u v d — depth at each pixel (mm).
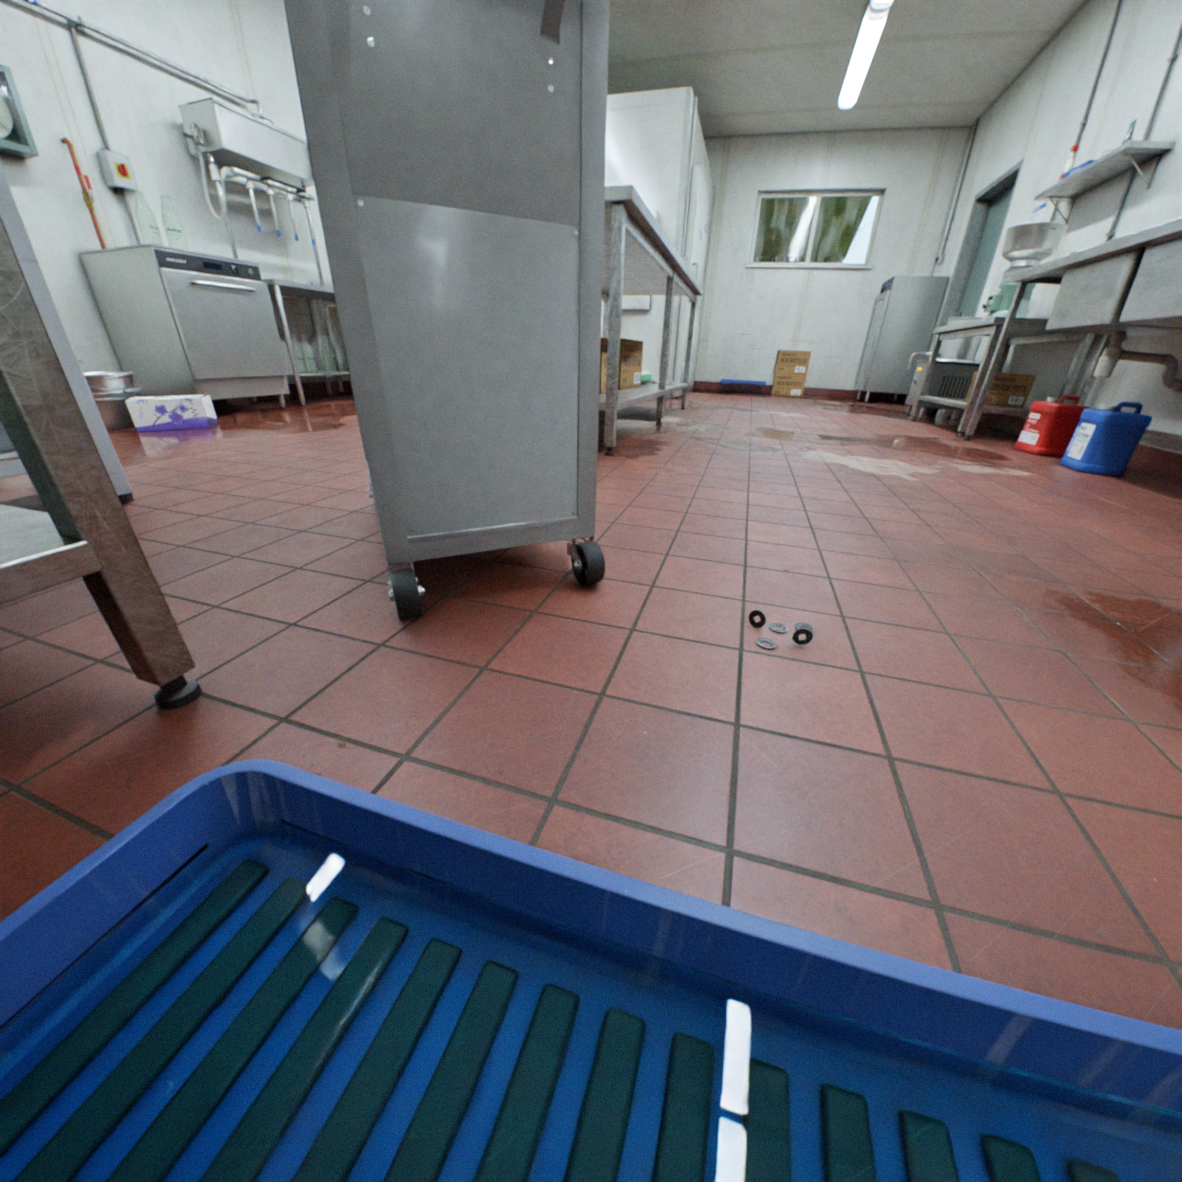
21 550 370
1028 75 3607
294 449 1823
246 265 2648
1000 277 3759
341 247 478
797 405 4750
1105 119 2626
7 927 231
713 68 4089
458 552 688
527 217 540
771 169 5397
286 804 337
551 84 491
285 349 3598
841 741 481
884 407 5121
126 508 1111
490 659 595
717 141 5426
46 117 2123
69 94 2179
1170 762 457
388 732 475
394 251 500
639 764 447
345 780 419
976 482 1682
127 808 382
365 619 674
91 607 680
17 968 232
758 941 246
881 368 5396
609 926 276
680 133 3695
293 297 3578
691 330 3523
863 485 1553
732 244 5857
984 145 4348
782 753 464
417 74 443
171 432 2165
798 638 640
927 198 5088
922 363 4015
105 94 2308
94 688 517
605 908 272
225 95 2844
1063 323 2032
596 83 506
